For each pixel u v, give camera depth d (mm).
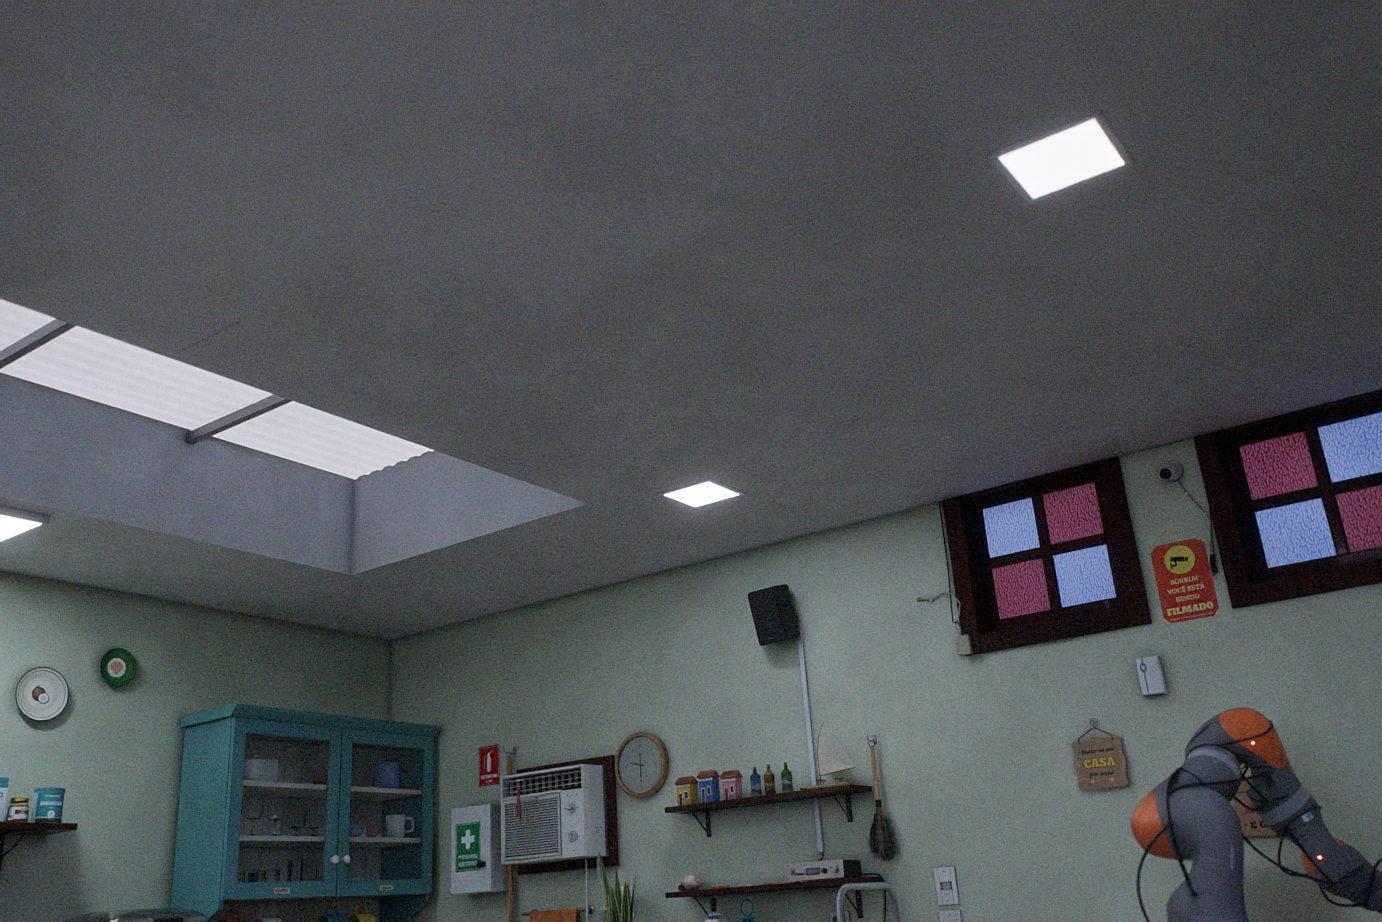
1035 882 3970
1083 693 4034
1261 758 3115
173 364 4017
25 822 4251
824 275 2839
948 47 2105
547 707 5379
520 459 3839
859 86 2190
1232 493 3965
